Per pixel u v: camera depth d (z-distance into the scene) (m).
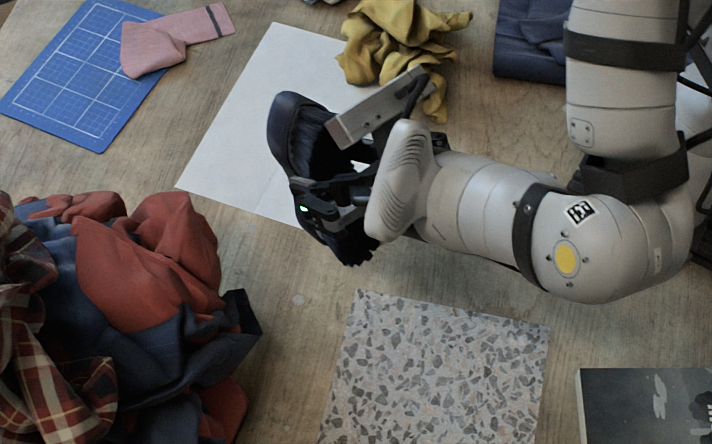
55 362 0.885
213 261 0.994
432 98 1.246
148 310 0.918
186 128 1.242
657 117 0.589
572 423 1.034
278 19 1.346
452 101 1.269
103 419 0.819
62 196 1.048
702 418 1.010
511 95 1.276
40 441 0.836
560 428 1.031
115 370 0.881
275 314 1.102
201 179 1.200
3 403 0.783
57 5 1.362
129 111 1.253
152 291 0.921
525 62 1.269
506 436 1.025
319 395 1.050
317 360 1.072
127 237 0.976
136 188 1.192
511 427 1.031
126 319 0.917
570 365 1.071
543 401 1.048
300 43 1.321
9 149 1.224
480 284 1.125
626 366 1.070
